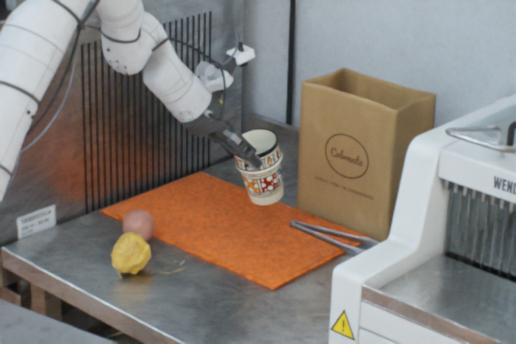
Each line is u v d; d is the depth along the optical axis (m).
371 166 2.202
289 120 2.564
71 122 2.227
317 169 2.293
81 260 2.128
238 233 2.237
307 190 2.321
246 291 2.041
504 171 1.694
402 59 2.339
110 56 1.936
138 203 2.348
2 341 1.792
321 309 1.990
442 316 1.671
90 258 2.136
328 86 2.309
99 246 2.181
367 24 2.373
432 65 2.295
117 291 2.027
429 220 1.799
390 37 2.344
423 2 2.268
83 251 2.161
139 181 2.410
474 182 1.735
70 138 2.237
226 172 2.515
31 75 1.601
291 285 2.065
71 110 2.219
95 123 2.274
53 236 2.213
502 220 1.970
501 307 1.697
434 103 2.211
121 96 2.305
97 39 2.218
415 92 2.229
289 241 2.212
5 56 1.596
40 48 1.605
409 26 2.306
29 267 2.118
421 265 1.814
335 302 1.750
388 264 1.749
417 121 2.198
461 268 1.807
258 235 2.232
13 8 2.090
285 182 2.475
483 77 2.223
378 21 2.353
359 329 1.736
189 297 2.016
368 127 2.181
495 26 2.174
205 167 2.550
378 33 2.361
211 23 2.438
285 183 2.470
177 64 1.996
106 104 2.282
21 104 1.597
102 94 2.266
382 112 2.147
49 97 2.169
